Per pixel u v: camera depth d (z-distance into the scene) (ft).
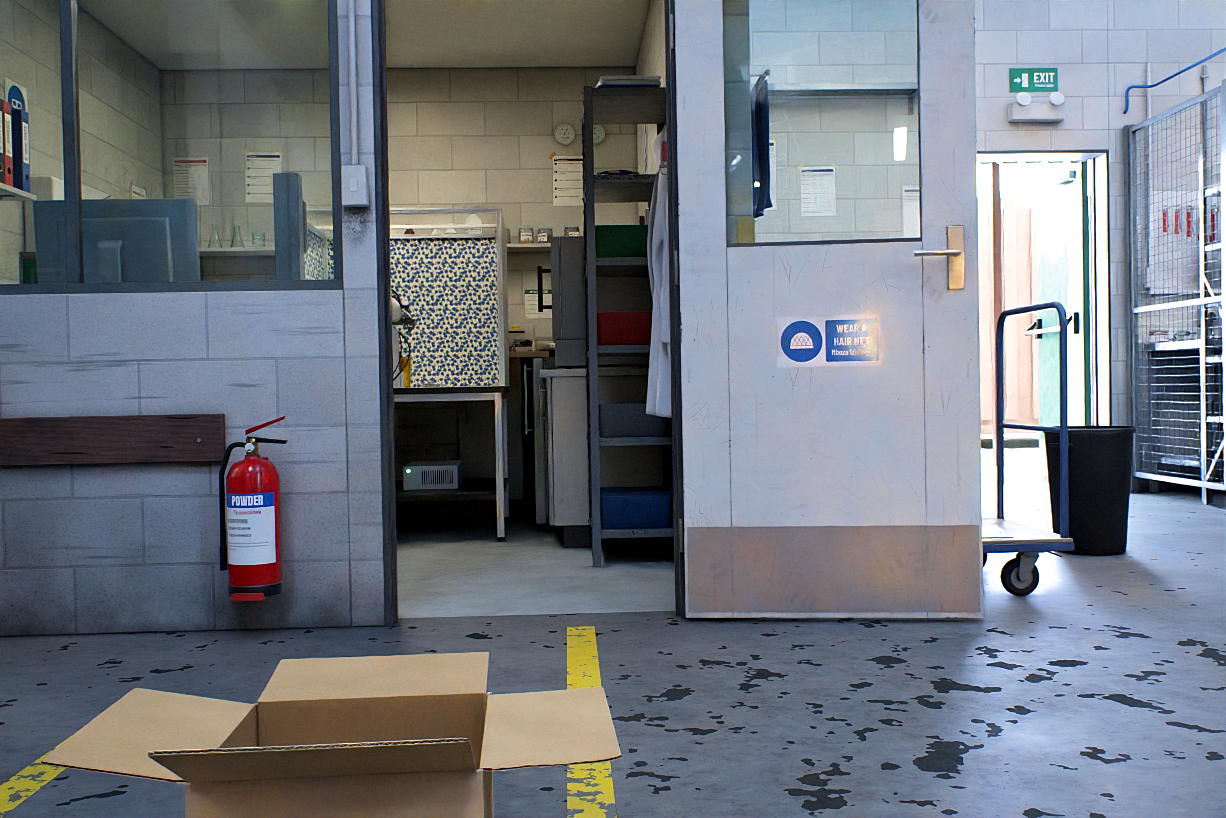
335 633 10.907
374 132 11.140
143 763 3.980
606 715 4.522
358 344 11.134
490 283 20.060
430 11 18.913
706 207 11.039
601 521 14.825
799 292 10.968
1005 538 12.033
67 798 6.552
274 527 10.707
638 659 9.637
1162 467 22.963
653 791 6.487
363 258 11.124
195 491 11.089
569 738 4.252
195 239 11.239
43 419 10.926
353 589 11.168
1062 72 22.756
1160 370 22.747
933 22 10.803
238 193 22.111
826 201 22.589
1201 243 20.430
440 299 20.005
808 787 6.504
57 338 11.012
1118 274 22.866
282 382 11.109
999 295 30.471
